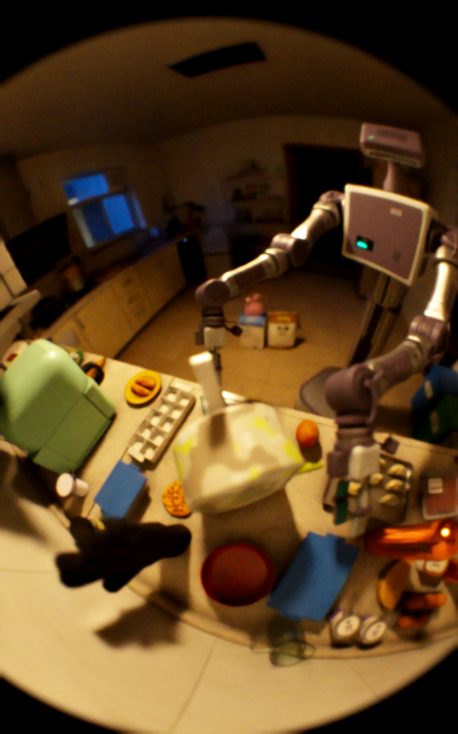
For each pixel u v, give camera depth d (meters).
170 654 0.105
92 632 0.094
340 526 0.322
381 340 0.747
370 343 0.809
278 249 0.492
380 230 0.364
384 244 0.382
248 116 1.109
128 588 0.265
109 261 2.172
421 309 1.434
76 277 1.525
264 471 0.215
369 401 0.230
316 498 0.381
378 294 0.644
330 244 3.914
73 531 0.318
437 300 0.255
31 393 0.362
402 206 0.250
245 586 0.273
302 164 3.287
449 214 0.535
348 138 0.912
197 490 0.229
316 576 0.231
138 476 0.440
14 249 0.940
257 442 0.241
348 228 0.459
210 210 2.688
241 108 0.898
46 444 0.410
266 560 0.300
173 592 0.287
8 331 0.229
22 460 0.519
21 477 0.427
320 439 0.470
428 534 0.120
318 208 0.479
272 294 2.509
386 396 1.298
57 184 1.089
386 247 0.382
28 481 0.445
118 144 1.326
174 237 2.535
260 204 2.319
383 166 0.791
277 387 1.581
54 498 0.462
